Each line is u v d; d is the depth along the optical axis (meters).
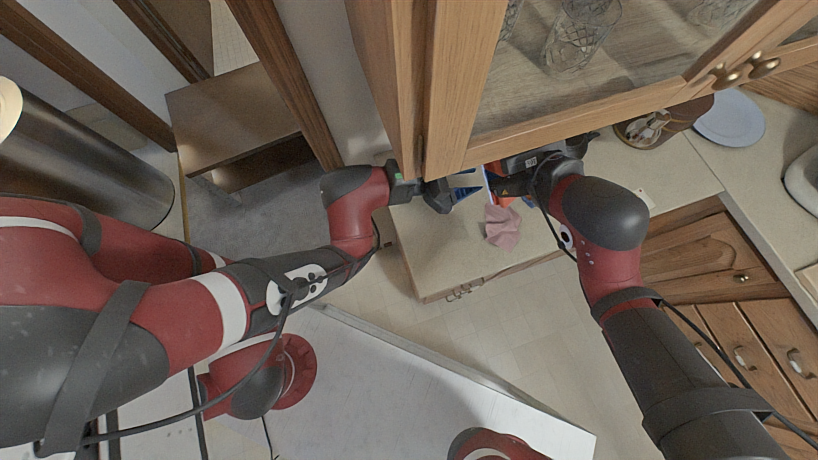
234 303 0.310
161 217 1.877
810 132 1.016
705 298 1.166
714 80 0.436
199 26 2.242
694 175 0.965
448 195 0.616
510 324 1.678
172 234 1.871
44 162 1.273
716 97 1.054
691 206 1.107
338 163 0.844
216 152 1.551
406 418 0.828
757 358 1.031
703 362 0.323
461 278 0.860
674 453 0.282
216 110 1.641
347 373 0.867
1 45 1.460
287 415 0.833
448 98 0.277
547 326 1.673
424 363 0.874
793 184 0.921
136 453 0.369
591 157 0.990
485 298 1.726
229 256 1.821
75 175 1.390
